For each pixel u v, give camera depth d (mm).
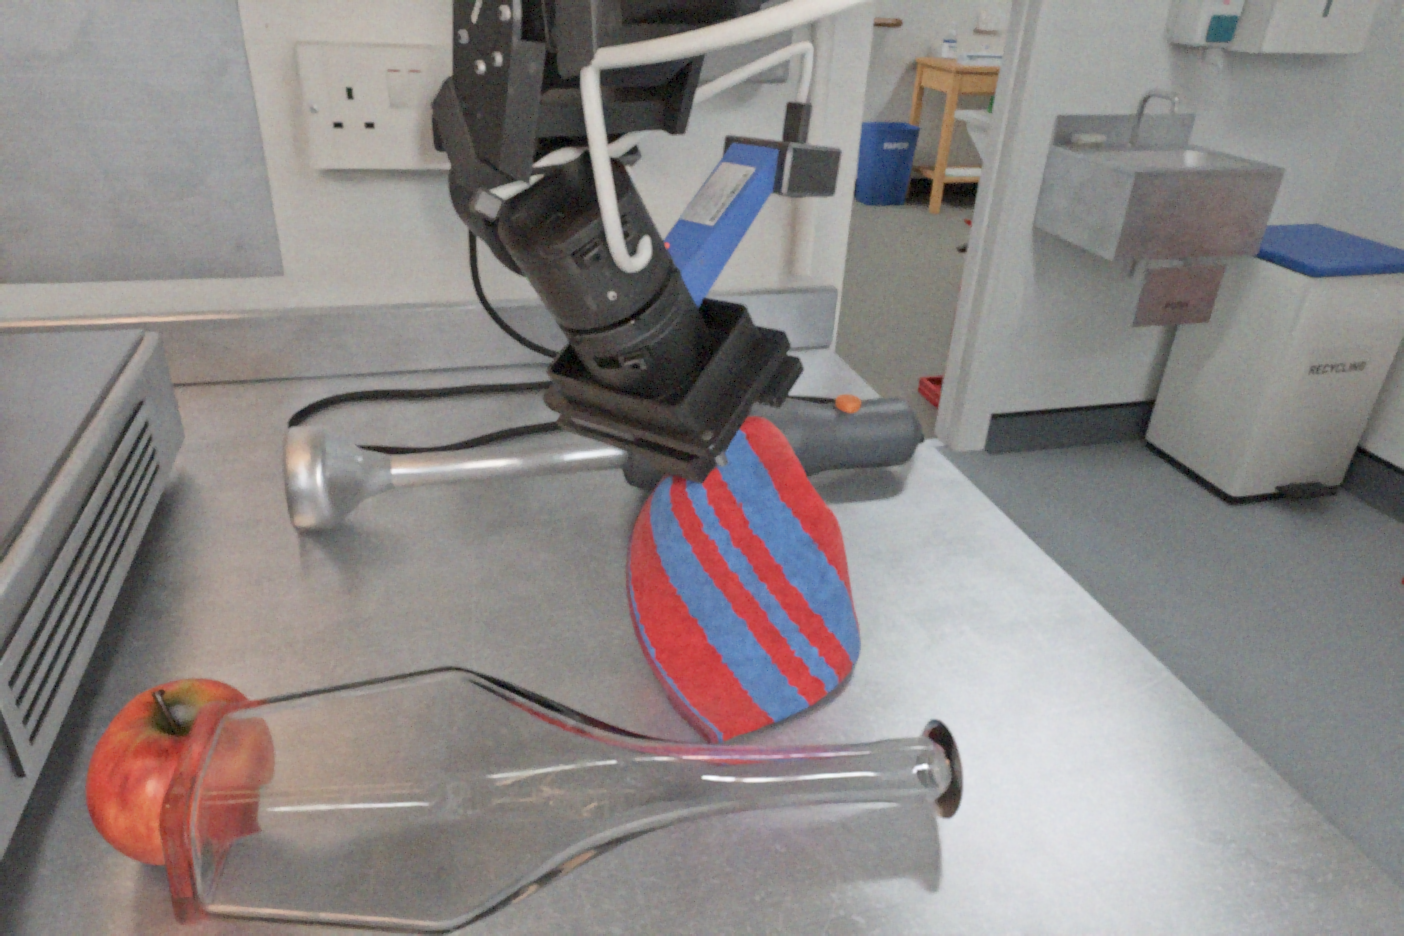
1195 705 506
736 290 897
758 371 423
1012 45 2314
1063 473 2676
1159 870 412
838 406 685
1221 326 2518
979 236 2518
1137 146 2381
